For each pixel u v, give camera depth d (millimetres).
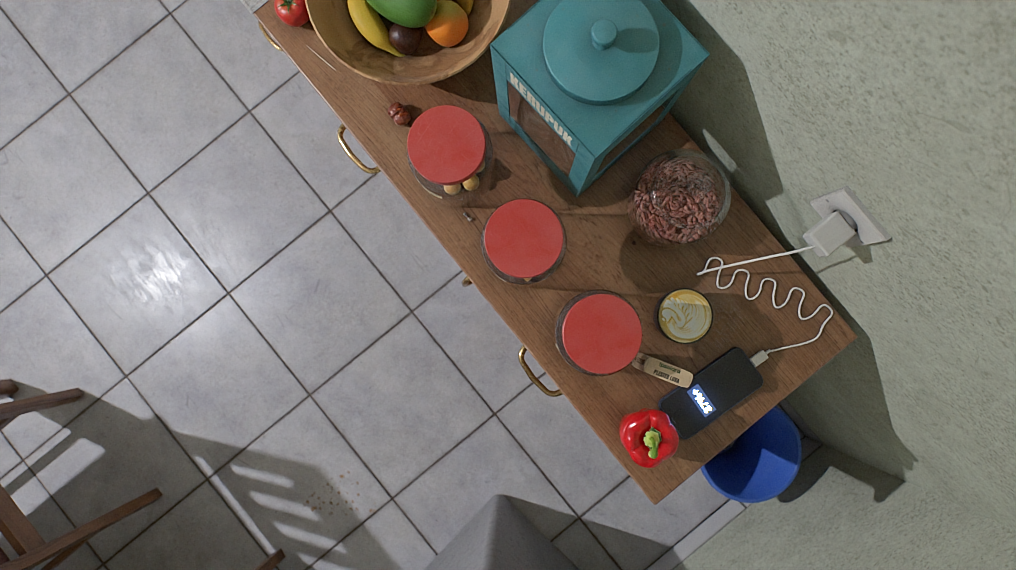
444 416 1758
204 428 1763
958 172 565
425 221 953
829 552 1263
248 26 1804
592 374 942
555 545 1742
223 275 1778
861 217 730
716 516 1711
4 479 1764
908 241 702
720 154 957
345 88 962
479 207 953
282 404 1763
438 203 954
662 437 849
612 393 941
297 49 965
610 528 1742
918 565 1075
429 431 1757
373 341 1768
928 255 689
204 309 1775
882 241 731
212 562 1749
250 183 1787
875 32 534
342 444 1758
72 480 1761
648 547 1739
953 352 784
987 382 766
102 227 1786
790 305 943
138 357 1772
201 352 1771
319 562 1746
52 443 1765
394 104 941
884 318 876
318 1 890
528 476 1750
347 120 960
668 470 936
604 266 948
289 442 1760
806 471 1585
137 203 1788
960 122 524
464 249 951
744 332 943
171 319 1775
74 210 1789
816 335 941
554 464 1751
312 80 963
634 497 1745
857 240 773
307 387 1764
